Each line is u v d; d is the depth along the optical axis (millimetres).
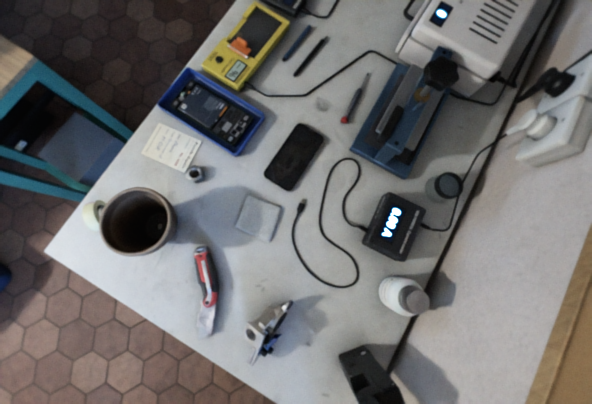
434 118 600
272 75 631
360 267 556
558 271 331
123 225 500
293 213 572
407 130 501
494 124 626
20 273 1356
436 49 536
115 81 1566
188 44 1627
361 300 544
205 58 633
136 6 1664
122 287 534
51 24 1621
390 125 495
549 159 436
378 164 582
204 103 598
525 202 446
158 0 1677
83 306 1337
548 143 412
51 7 1643
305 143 592
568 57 558
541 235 382
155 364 1300
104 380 1280
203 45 639
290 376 514
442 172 600
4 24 1611
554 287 324
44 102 1359
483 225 516
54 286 1350
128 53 1602
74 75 1565
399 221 529
